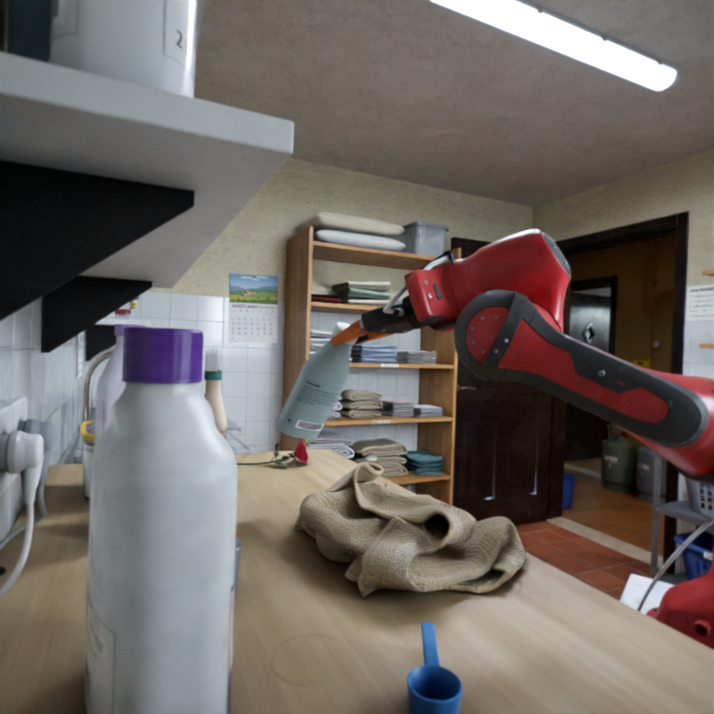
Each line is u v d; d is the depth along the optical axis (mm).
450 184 3522
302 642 461
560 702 392
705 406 468
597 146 2808
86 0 292
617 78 2117
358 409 3030
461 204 3700
